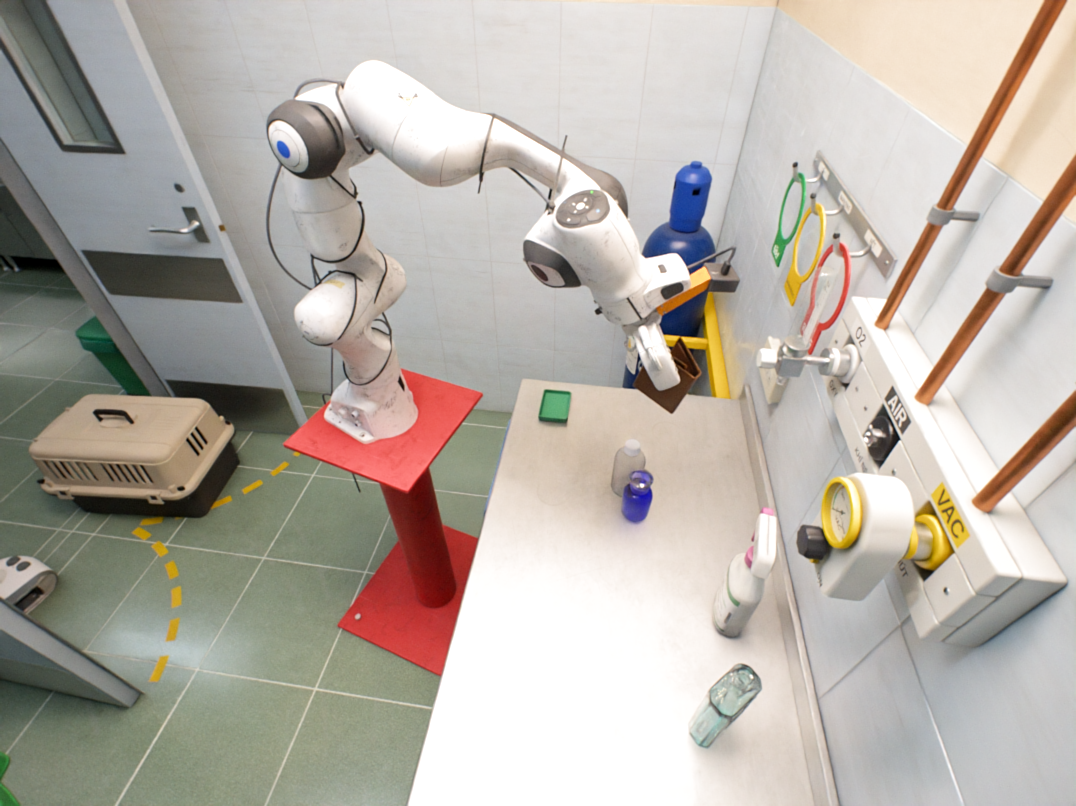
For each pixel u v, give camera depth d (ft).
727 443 3.881
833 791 2.210
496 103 5.314
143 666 5.497
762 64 4.769
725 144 5.272
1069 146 1.395
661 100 5.089
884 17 2.515
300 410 7.615
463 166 2.394
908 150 2.173
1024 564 1.289
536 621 2.897
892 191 2.268
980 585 1.326
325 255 3.018
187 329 6.680
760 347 3.948
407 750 4.962
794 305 3.318
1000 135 1.656
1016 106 1.600
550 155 2.437
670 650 2.788
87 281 6.540
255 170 6.172
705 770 2.398
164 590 6.111
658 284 2.325
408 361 7.902
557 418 3.990
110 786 4.744
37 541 6.572
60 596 6.049
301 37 5.160
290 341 7.966
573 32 4.817
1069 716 1.228
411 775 4.819
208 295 6.265
